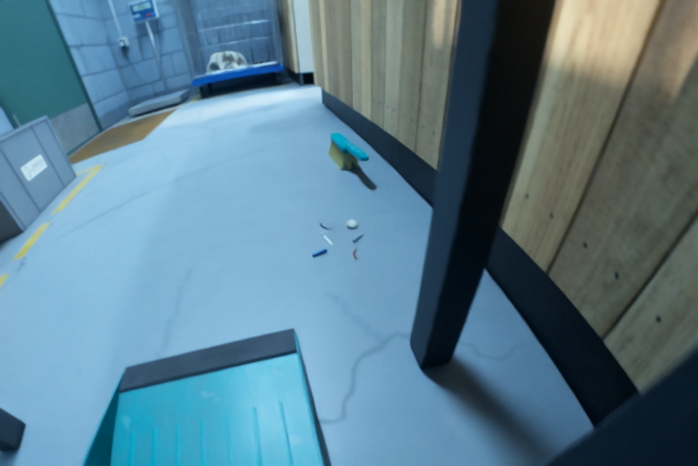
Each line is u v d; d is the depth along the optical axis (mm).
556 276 292
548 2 97
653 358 195
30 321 449
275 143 914
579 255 254
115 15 1591
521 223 323
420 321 322
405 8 379
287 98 1535
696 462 71
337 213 582
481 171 176
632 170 174
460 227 209
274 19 1716
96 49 1556
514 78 129
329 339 390
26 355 398
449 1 283
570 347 325
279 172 737
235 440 309
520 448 293
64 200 838
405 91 488
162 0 1623
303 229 550
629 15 124
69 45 1258
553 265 292
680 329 168
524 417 314
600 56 157
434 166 481
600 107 178
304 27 1569
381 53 525
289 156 815
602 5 136
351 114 947
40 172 789
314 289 447
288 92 1707
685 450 76
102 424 296
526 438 299
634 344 212
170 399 339
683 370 75
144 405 334
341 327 401
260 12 1906
